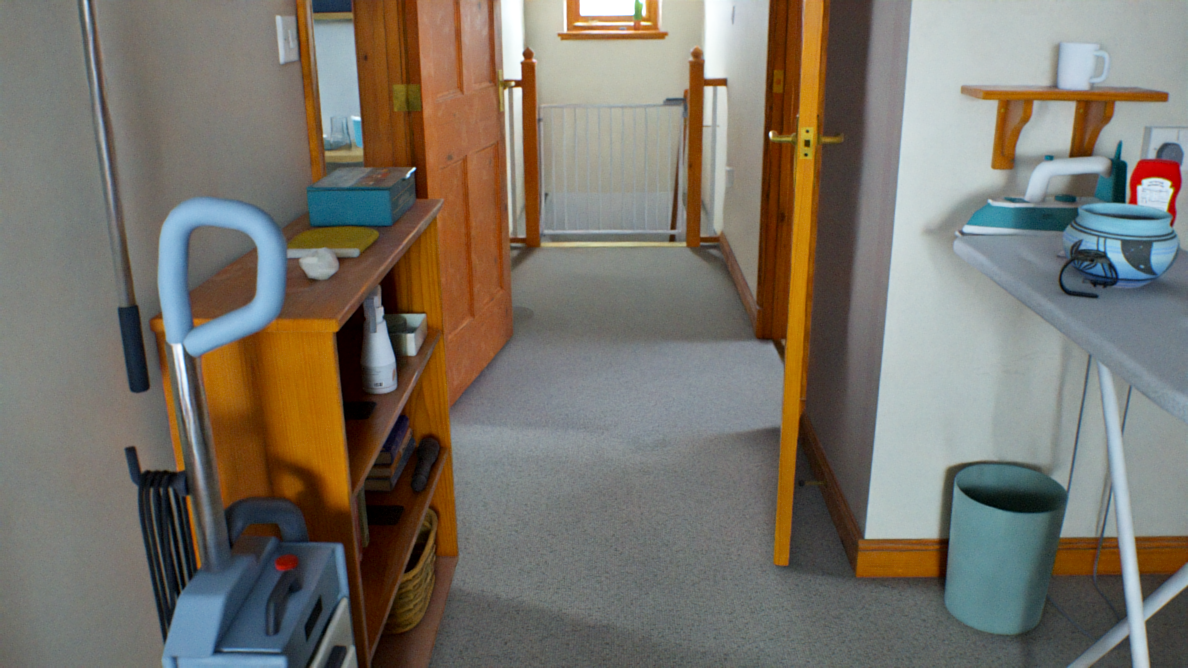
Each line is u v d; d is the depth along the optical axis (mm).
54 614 1058
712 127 5178
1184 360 1113
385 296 2023
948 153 1967
